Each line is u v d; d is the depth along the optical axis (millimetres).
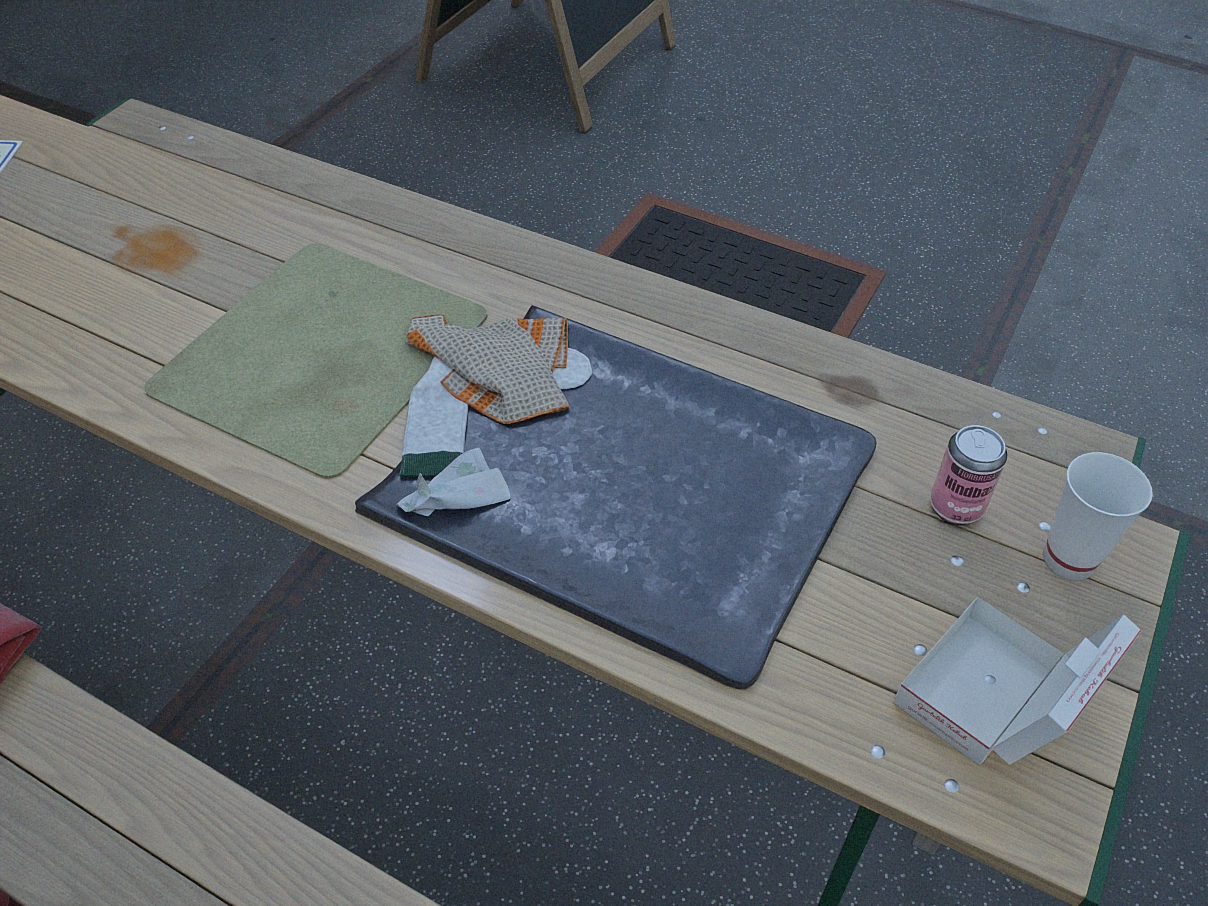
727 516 1344
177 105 3355
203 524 2301
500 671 2084
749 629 1231
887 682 1199
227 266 1644
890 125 3336
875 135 3299
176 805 1407
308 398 1461
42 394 1464
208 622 2144
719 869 1842
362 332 1546
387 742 1984
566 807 1909
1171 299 2826
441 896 1805
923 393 1917
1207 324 2765
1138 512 1184
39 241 1678
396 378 1488
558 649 1224
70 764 1441
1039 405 1903
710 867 1844
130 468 2398
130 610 2158
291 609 2167
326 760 1959
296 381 1481
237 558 2245
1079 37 3724
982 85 3502
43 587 2190
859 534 1331
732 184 3121
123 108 2477
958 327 2740
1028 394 2589
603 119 3330
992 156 3238
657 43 3638
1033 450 1834
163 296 1597
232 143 2389
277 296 1594
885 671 1208
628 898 1808
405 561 1295
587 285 2092
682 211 3029
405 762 1959
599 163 3178
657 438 1426
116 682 2053
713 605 1261
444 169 3148
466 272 1642
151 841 1375
